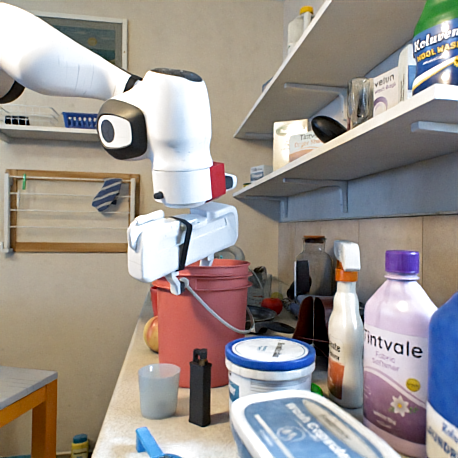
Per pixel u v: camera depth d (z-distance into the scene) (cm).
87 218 189.6
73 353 188.2
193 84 51.5
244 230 202.7
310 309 82.0
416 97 51.6
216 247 64.1
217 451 46.6
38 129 169.6
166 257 56.2
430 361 38.3
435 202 85.9
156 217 55.0
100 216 190.6
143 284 193.9
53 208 187.0
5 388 78.9
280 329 85.9
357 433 32.7
